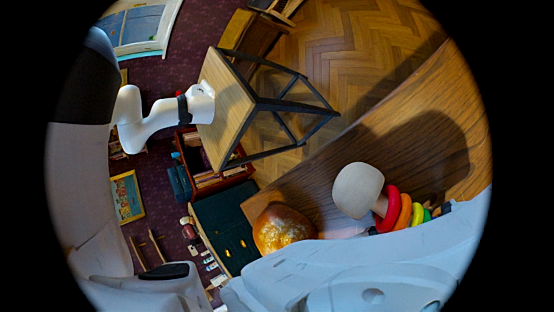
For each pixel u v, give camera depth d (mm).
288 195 188
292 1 583
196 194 1264
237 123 394
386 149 89
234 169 1593
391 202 69
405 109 66
